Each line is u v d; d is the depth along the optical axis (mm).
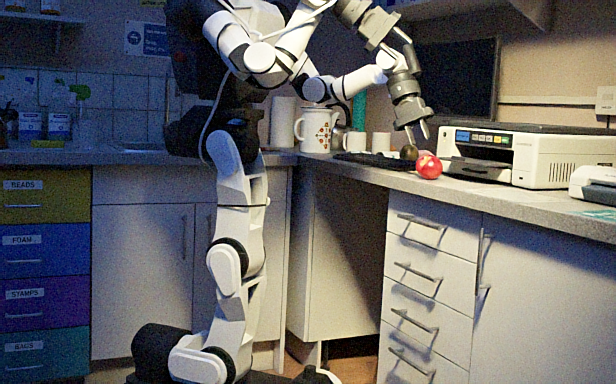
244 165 2027
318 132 2645
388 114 3094
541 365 1442
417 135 2877
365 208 2643
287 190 2554
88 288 2282
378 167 2162
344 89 2000
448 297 1745
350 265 2650
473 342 1653
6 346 2196
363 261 2673
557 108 2143
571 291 1363
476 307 1641
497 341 1572
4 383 2210
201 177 2402
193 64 1873
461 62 2344
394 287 1990
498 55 2180
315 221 2556
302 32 1591
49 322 2243
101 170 2251
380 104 3160
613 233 1221
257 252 1969
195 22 1675
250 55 1564
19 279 2185
